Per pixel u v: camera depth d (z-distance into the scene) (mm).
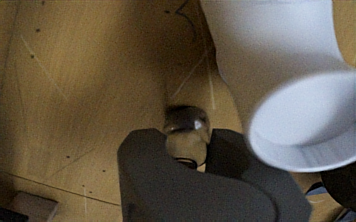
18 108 270
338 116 121
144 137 164
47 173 328
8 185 352
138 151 139
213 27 145
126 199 125
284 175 122
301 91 115
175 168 124
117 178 324
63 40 223
